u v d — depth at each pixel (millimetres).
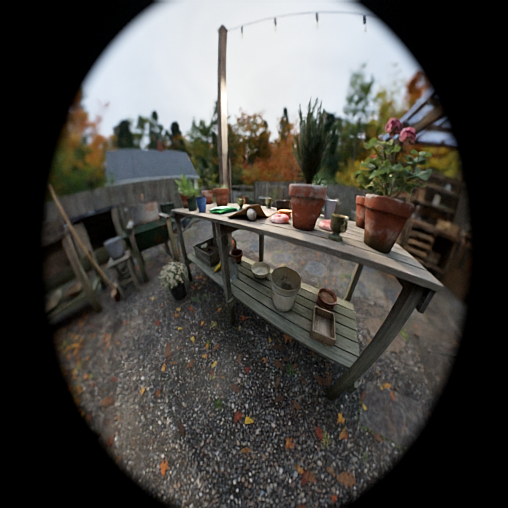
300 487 209
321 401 489
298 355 738
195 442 339
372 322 840
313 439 354
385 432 255
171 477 196
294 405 493
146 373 534
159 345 714
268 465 292
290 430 404
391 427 256
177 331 847
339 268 1663
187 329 878
